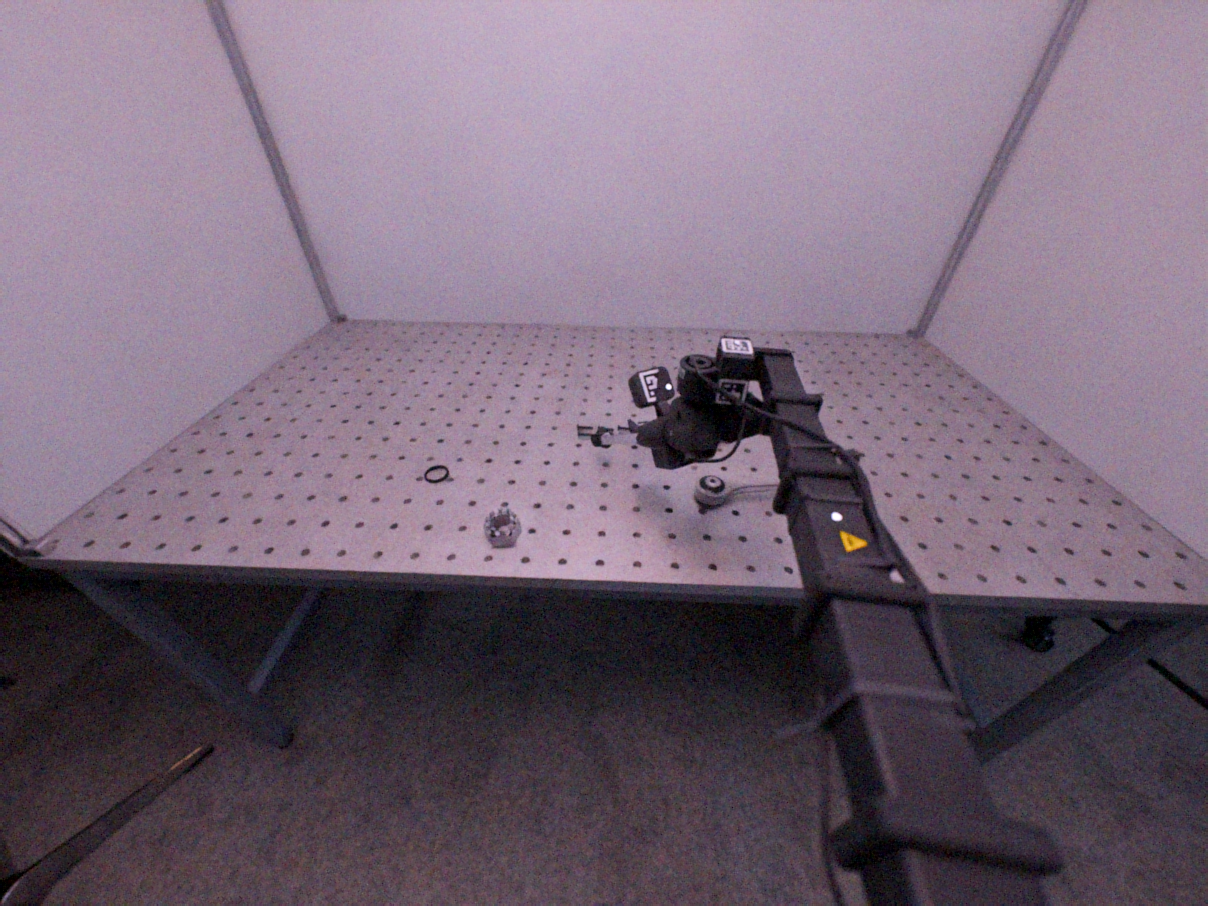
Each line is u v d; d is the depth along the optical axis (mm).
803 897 876
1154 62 697
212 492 702
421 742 1078
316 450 788
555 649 1264
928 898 148
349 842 933
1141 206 707
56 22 627
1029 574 596
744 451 808
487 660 1237
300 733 1091
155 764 1038
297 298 1107
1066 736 1105
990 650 1277
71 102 646
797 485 317
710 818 970
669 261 1122
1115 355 737
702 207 1045
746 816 974
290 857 914
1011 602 578
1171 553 627
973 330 1032
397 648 1262
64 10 635
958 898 148
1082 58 806
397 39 883
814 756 1064
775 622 1338
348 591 1406
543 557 609
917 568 601
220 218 889
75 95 650
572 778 1024
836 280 1136
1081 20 810
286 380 981
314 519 659
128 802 947
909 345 1159
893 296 1155
